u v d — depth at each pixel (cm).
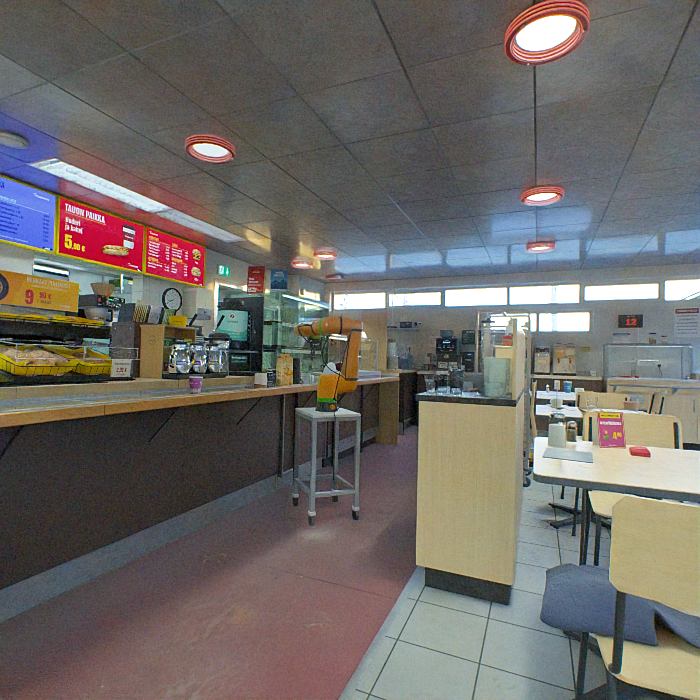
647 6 177.1
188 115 265.4
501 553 190.4
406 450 516.0
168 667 148.0
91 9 185.4
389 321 791.2
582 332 664.4
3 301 214.1
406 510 309.0
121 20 191.1
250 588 199.8
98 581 202.8
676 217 425.4
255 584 203.4
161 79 231.4
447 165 325.7
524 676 147.8
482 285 735.0
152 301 510.8
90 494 201.1
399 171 336.9
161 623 172.2
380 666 150.9
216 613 179.7
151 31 197.2
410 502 326.7
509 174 337.5
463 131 276.3
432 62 213.2
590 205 398.9
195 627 170.1
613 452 160.7
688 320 613.3
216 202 414.3
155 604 185.2
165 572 212.6
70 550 192.8
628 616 97.5
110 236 450.7
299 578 209.9
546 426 628.9
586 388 609.9
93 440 202.1
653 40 195.4
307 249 584.6
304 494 339.8
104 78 231.7
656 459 150.3
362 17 186.2
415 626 174.2
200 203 418.1
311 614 180.6
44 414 154.8
